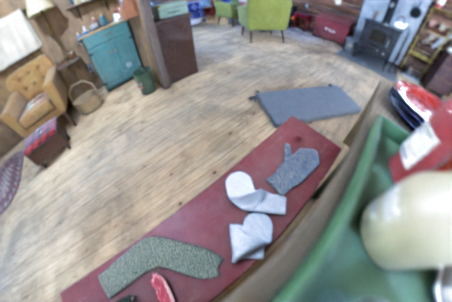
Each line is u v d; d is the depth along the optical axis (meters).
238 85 1.745
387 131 0.239
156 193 1.022
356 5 2.257
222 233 0.448
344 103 1.376
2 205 0.924
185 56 1.773
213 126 1.367
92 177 1.124
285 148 0.614
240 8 2.516
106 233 0.848
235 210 0.490
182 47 1.675
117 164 1.191
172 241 0.434
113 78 1.911
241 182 0.546
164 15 1.356
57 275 0.640
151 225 0.887
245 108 1.485
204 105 1.557
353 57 2.345
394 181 0.182
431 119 0.125
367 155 0.194
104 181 1.097
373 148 0.194
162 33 1.433
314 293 0.124
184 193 1.012
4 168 1.249
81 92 1.967
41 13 0.978
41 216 0.895
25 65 1.172
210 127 1.362
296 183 0.519
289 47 2.533
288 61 2.129
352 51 2.470
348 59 2.274
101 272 0.369
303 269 0.132
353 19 2.473
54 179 1.125
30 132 1.202
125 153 1.257
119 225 0.885
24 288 0.540
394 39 1.617
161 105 1.623
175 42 1.585
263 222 0.453
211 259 0.395
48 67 1.350
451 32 1.130
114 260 0.397
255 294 0.137
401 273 0.108
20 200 0.979
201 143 1.261
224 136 1.288
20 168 1.230
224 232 0.450
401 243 0.092
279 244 0.770
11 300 0.469
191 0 4.653
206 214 0.489
